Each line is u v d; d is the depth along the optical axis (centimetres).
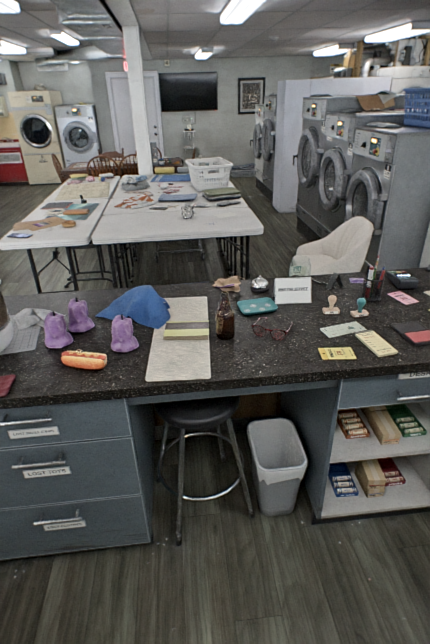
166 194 378.4
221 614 150.8
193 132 915.9
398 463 194.2
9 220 651.9
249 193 774.9
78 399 122.9
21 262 482.4
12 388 124.4
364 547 171.2
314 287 181.7
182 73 850.9
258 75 875.1
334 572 162.7
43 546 159.5
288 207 638.9
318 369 128.3
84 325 152.0
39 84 887.7
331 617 148.9
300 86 558.7
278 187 635.4
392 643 141.5
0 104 856.2
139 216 324.4
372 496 177.9
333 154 388.8
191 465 211.5
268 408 225.4
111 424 132.9
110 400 128.0
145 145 486.5
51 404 122.7
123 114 887.6
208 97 877.2
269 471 165.3
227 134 925.5
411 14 427.1
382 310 161.1
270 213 643.5
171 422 150.9
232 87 881.1
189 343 143.1
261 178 747.5
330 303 157.6
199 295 177.9
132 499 151.5
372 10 397.3
